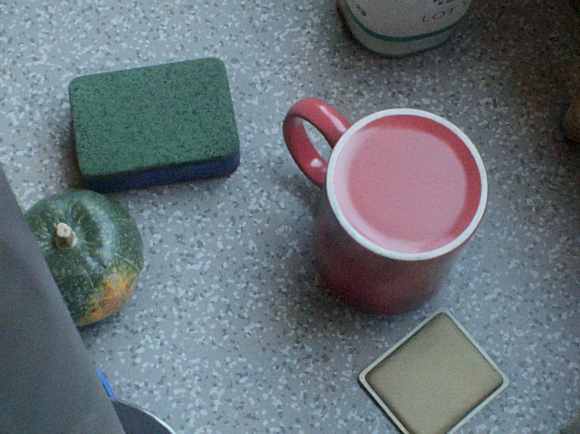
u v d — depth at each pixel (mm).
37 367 170
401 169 583
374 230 572
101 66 701
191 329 648
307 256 666
